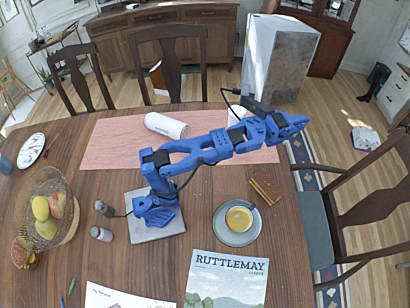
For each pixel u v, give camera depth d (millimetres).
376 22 1701
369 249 1098
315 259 691
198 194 542
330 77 2253
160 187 331
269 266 436
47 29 1449
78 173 555
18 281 300
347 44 1740
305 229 767
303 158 1532
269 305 378
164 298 380
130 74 2170
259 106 329
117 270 406
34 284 318
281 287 404
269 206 528
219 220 498
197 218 503
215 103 751
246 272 424
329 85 2205
